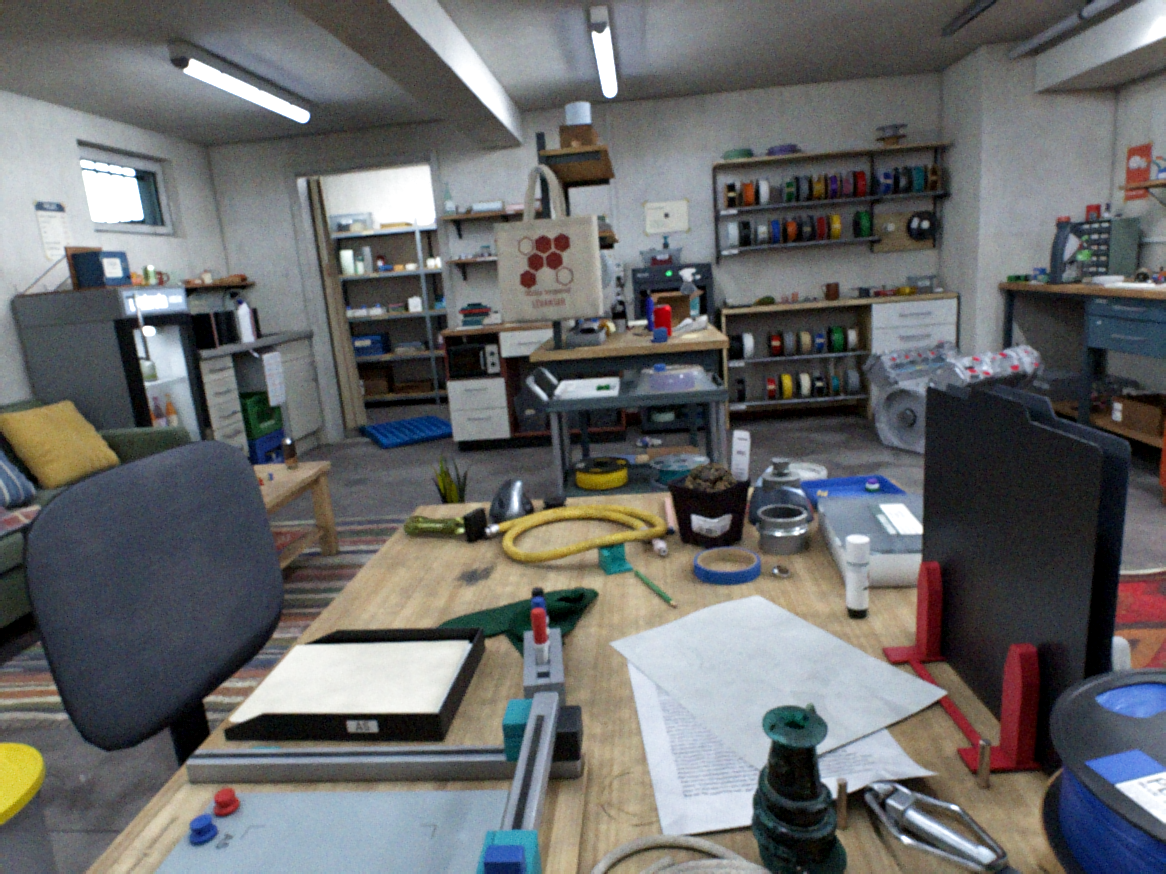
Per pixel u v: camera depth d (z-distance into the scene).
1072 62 3.913
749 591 0.948
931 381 4.093
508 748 0.595
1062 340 4.621
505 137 4.877
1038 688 0.568
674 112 5.069
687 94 5.031
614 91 4.386
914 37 4.052
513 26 3.371
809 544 1.084
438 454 5.158
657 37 3.710
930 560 0.766
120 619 0.921
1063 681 0.543
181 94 3.985
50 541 0.853
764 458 4.370
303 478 3.038
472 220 5.338
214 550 1.093
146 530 0.971
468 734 0.696
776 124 5.037
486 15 3.200
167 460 1.038
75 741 2.043
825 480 1.317
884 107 4.961
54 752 1.998
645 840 0.539
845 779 0.538
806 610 0.884
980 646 0.669
